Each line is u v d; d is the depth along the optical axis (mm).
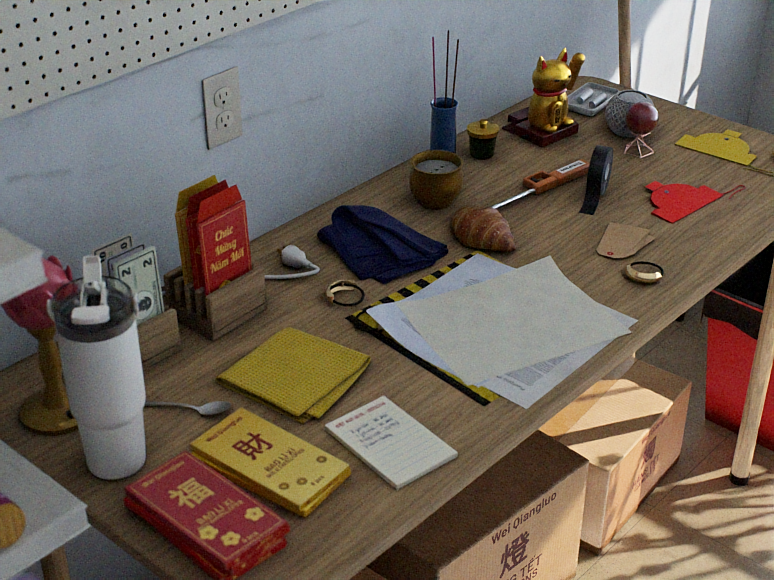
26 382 1731
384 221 2033
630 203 2156
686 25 2956
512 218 2112
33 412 1653
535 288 1926
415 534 2134
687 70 3047
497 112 2489
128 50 1709
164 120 1836
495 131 2265
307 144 2095
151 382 1732
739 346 2694
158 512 1465
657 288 1932
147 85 1787
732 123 2421
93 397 1477
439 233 2070
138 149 1819
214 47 1856
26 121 1654
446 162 2154
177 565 1443
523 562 2272
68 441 1626
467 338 1816
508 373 1748
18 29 1566
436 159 2162
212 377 1742
